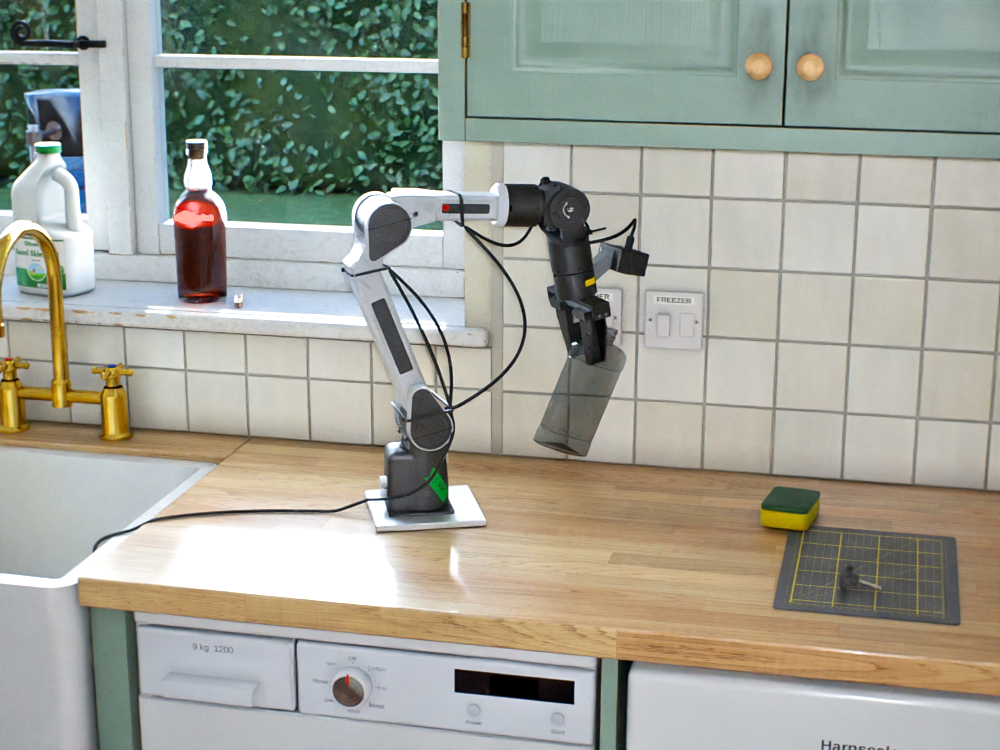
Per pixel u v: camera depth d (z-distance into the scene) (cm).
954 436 244.4
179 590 209.4
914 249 239.1
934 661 189.7
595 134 215.9
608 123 215.1
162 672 216.9
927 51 204.5
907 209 237.9
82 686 217.1
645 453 255.6
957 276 238.7
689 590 208.8
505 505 239.0
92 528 265.2
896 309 241.8
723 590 208.8
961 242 237.4
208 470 256.8
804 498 231.9
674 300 247.8
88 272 279.1
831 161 238.6
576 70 214.5
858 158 237.8
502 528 229.9
